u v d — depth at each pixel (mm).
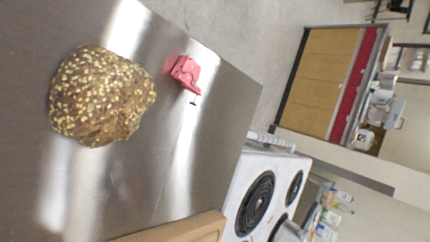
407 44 5245
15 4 167
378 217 2032
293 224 915
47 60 191
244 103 461
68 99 188
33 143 200
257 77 2146
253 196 614
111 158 265
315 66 2468
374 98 2165
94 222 270
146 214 334
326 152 2195
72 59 191
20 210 207
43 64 190
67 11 193
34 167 206
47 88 197
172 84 305
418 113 4891
